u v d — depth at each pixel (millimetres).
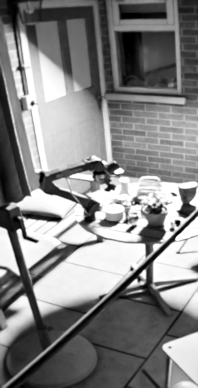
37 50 2921
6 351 2252
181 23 3159
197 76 3390
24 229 1593
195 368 1135
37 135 3179
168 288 2695
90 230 2147
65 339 176
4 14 2529
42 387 1983
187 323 2386
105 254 3092
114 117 3983
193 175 3981
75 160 3759
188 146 3827
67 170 2012
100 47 3570
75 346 2192
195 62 3321
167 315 2434
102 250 3141
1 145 1349
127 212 2232
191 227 2121
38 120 3146
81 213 2313
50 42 3038
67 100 3410
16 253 1694
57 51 3142
